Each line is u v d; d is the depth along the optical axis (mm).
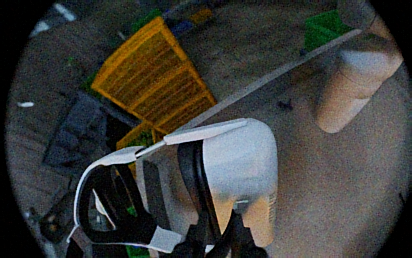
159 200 350
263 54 1415
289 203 242
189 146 135
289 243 204
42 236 298
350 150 221
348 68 122
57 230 416
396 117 171
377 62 82
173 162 409
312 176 243
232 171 117
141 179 344
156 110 985
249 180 116
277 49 1365
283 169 278
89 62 3106
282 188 262
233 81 1411
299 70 309
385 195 140
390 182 142
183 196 348
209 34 2196
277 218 239
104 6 3210
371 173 177
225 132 131
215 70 1615
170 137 125
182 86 907
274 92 352
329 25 792
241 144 114
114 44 4751
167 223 322
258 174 113
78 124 984
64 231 468
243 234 71
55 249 532
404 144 143
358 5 52
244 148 112
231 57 1612
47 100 1477
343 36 260
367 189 171
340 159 227
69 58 1888
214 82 1523
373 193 159
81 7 2751
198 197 122
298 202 235
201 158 131
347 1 59
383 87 210
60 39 2009
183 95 974
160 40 609
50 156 1043
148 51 621
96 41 3804
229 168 117
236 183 119
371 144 197
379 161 174
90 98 851
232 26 2030
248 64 1436
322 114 240
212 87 1500
